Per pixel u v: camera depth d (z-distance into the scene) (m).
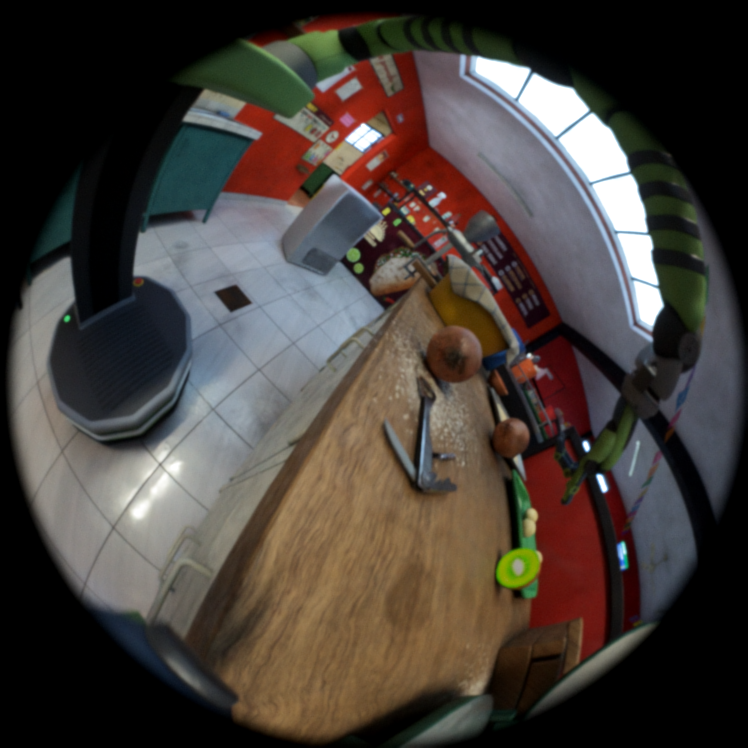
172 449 0.537
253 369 0.998
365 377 0.165
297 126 0.978
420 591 0.092
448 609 0.094
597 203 0.773
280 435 0.404
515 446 0.311
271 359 1.118
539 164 0.974
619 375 1.769
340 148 2.877
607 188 0.534
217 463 0.660
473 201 3.021
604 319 1.795
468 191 2.933
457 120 1.211
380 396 0.168
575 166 0.651
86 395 0.194
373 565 0.086
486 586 0.138
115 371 0.299
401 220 2.088
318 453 0.102
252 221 1.537
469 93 0.579
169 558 0.150
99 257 0.145
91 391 0.212
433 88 0.744
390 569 0.091
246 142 0.619
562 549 0.279
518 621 0.139
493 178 2.031
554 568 0.256
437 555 0.121
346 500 0.099
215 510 0.346
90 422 0.191
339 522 0.089
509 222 2.890
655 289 0.674
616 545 0.161
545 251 2.429
